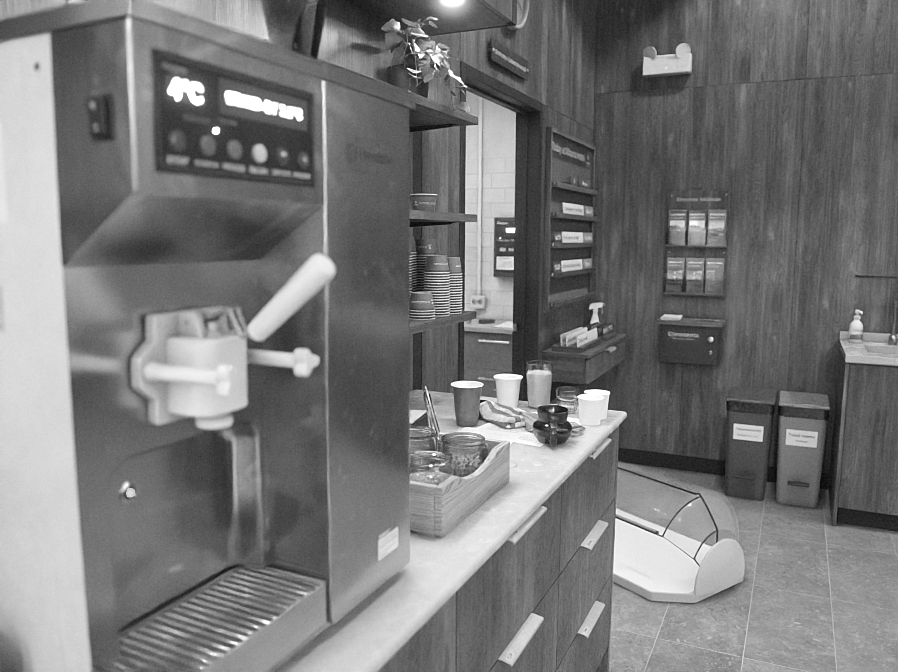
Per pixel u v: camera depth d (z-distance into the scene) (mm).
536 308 3780
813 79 4045
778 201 4197
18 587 796
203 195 724
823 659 2518
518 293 3811
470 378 4699
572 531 1875
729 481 4132
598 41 4535
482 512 1453
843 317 4118
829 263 4118
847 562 3287
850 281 4081
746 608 2880
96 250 706
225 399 814
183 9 1551
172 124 678
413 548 1282
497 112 4876
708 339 4253
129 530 849
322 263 742
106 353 754
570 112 4139
